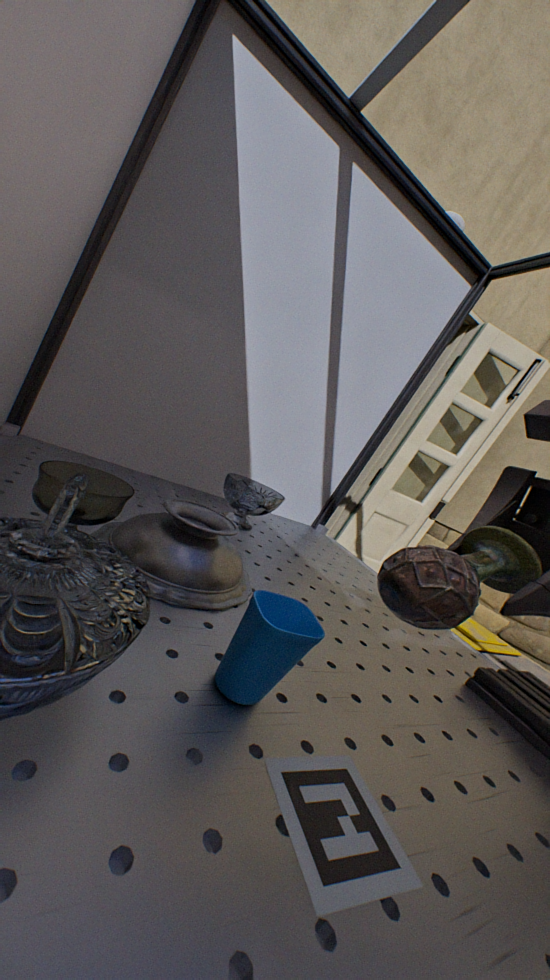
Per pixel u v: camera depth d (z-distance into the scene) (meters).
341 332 0.983
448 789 0.321
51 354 0.743
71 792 0.197
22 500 0.503
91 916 0.157
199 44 0.648
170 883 0.178
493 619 1.651
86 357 0.793
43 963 0.140
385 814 0.269
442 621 0.201
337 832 0.239
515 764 0.402
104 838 0.184
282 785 0.255
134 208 0.718
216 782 0.237
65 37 0.280
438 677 0.529
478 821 0.300
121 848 0.185
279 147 0.762
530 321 1.871
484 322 1.769
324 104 0.754
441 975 0.190
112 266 0.743
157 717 0.265
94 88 0.380
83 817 0.189
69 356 0.780
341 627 0.552
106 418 0.858
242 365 0.923
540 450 1.775
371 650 0.520
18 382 0.704
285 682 0.367
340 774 0.286
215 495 1.050
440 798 0.307
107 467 0.849
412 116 1.276
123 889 0.169
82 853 0.175
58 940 0.146
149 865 0.182
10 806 0.180
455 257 1.013
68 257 0.613
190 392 0.904
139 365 0.837
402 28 1.160
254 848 0.209
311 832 0.232
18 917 0.148
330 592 0.681
